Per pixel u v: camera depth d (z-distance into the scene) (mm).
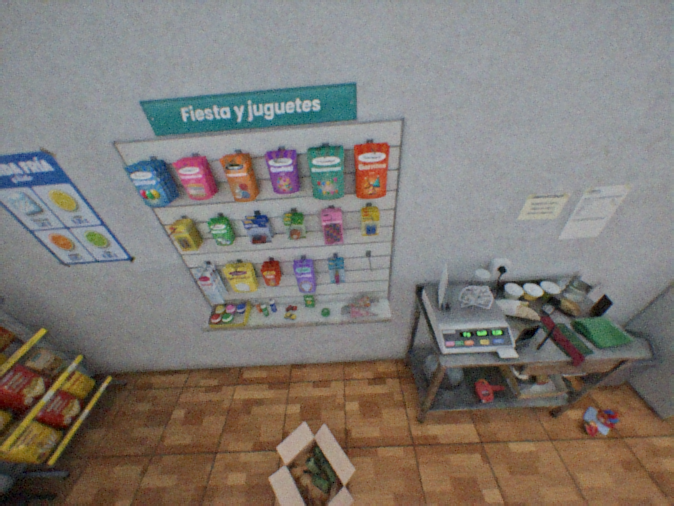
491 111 950
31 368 1613
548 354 1204
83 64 844
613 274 1512
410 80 885
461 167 1084
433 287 1442
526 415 1740
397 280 1519
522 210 1222
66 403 1740
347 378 2027
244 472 1605
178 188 1109
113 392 2073
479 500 1432
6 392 1456
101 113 936
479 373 1770
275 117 942
